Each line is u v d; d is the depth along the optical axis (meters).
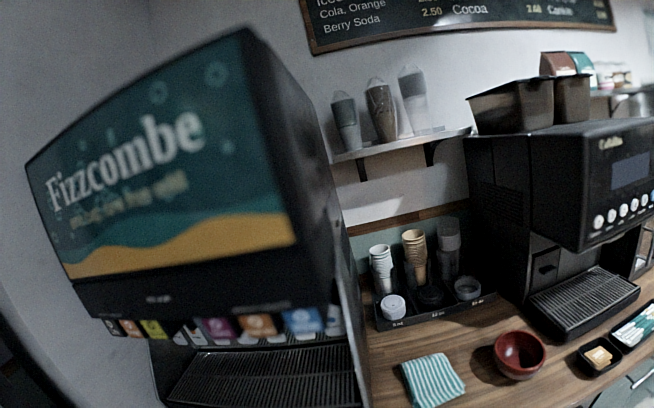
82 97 0.420
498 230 0.638
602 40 0.668
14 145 0.243
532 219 0.472
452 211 0.884
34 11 0.235
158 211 0.265
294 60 0.755
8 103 0.222
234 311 0.302
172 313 0.310
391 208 0.888
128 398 0.354
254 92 0.230
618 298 0.371
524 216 0.501
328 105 0.796
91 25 0.419
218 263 0.288
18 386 0.252
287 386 0.489
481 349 0.486
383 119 0.665
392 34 0.707
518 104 0.462
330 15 0.699
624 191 0.303
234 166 0.249
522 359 0.399
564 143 0.332
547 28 0.684
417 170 0.851
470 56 0.738
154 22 0.694
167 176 0.253
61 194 0.261
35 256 0.267
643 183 0.298
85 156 0.245
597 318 0.365
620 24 0.630
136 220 0.269
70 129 0.234
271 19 0.713
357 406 0.406
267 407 0.399
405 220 0.894
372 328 0.682
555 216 0.392
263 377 0.486
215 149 0.245
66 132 0.235
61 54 0.339
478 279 0.742
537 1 0.643
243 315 0.316
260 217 0.264
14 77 0.227
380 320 0.701
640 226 0.377
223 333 0.327
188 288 0.295
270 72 0.264
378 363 0.543
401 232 0.913
